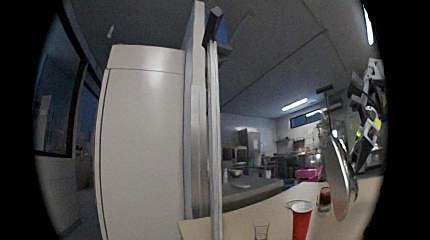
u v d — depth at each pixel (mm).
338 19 1069
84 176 2786
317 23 1345
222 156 5453
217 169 274
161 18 1531
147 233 744
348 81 2559
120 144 786
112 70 824
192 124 755
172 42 2007
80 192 2309
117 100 818
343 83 2749
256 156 3020
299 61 2342
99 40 1515
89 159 3268
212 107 288
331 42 1541
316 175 1478
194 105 778
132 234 696
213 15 281
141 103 891
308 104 4797
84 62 1559
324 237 242
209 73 314
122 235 661
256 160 3011
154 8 1356
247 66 2714
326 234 249
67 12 644
